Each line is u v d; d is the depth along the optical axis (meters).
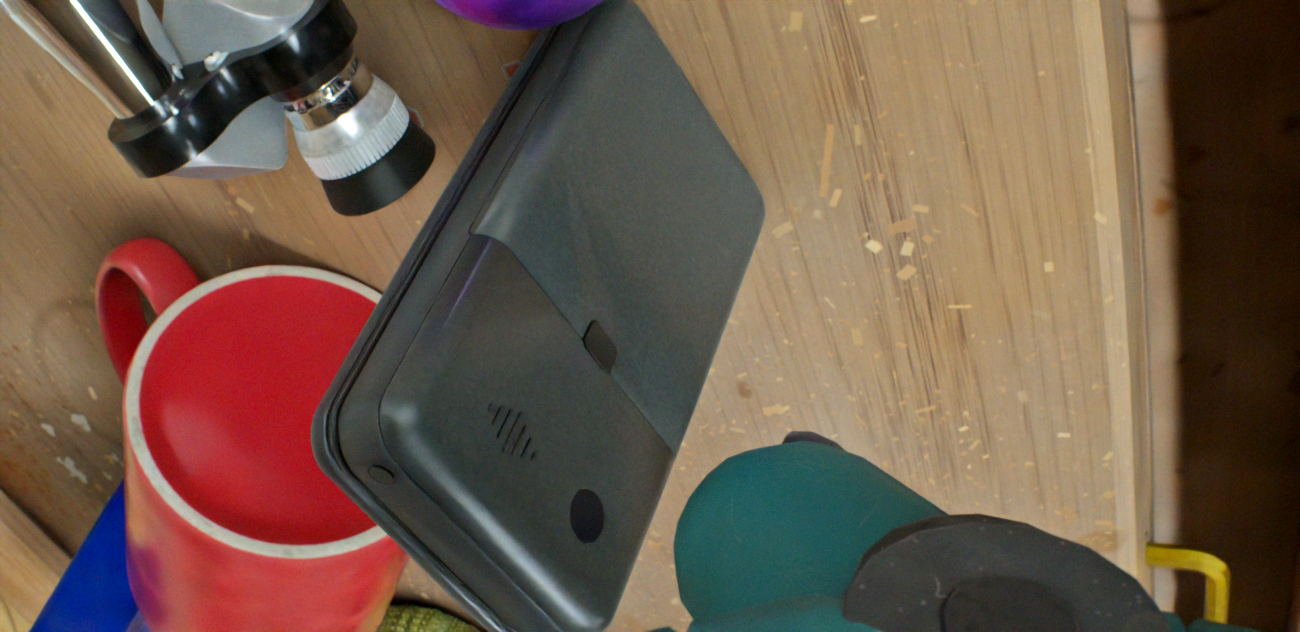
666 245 0.243
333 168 0.281
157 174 0.266
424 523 0.202
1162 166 0.589
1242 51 0.529
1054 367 0.286
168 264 0.350
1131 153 0.421
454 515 0.200
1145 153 0.588
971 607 0.100
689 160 0.253
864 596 0.103
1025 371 0.291
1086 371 0.284
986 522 0.163
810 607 0.103
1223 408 0.689
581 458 0.217
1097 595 0.101
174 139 0.261
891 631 0.099
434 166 0.308
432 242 0.217
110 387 0.450
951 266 0.275
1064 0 0.219
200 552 0.314
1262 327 0.637
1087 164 0.243
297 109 0.275
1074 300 0.270
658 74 0.249
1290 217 0.582
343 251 0.345
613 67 0.238
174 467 0.312
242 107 0.270
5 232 0.398
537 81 0.237
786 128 0.263
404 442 0.191
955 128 0.248
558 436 0.214
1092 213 0.251
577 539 0.214
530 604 0.212
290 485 0.319
